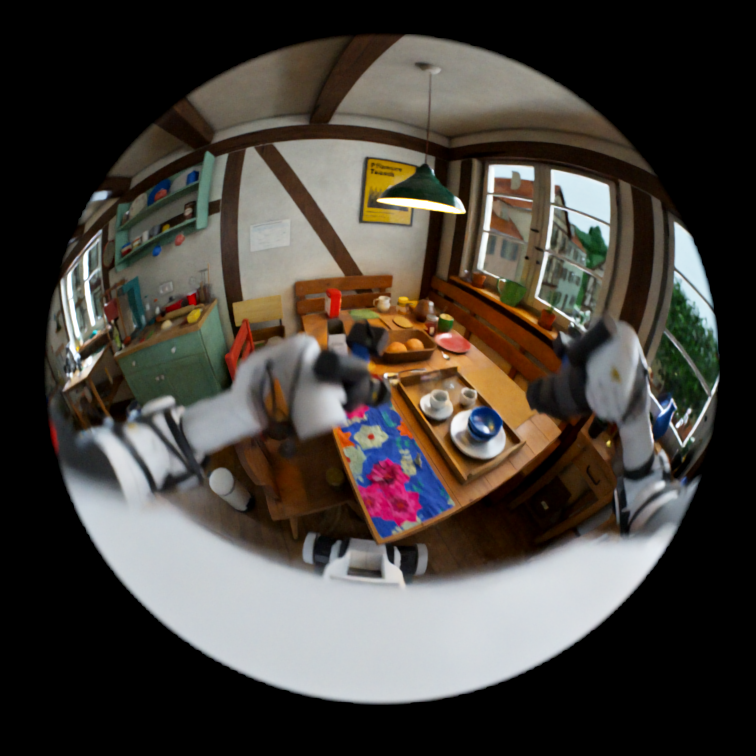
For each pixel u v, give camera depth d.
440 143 1.104
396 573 0.313
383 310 1.445
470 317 1.631
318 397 0.251
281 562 0.758
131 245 0.522
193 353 1.056
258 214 1.110
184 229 0.846
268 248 1.301
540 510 0.901
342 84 0.267
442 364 1.039
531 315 1.165
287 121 0.634
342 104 0.577
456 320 1.794
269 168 0.899
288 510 0.692
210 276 1.204
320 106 0.489
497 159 0.868
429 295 2.076
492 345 1.473
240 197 0.954
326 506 0.738
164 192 0.452
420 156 1.181
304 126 0.729
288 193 1.102
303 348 0.249
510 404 0.833
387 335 0.416
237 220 1.059
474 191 1.210
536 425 0.747
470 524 1.042
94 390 0.479
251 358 0.253
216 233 1.035
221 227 1.027
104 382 0.827
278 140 0.747
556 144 0.349
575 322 0.821
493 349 1.472
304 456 0.913
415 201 0.806
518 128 0.480
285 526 0.960
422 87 0.330
